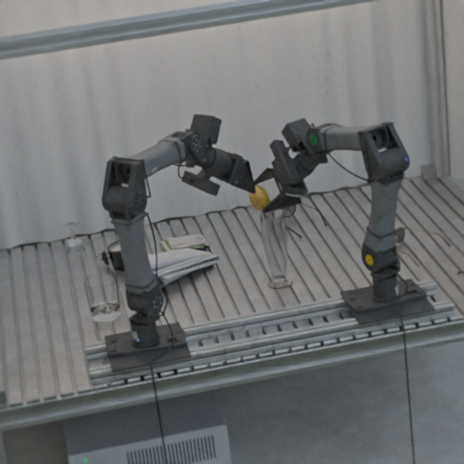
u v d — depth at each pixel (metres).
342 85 4.066
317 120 4.090
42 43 2.890
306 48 4.006
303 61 4.023
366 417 3.869
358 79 4.073
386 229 3.262
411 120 4.141
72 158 3.989
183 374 3.231
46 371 3.297
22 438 3.978
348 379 4.079
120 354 3.245
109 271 3.803
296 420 3.896
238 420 3.932
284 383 4.100
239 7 2.933
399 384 4.019
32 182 3.985
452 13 3.935
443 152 4.149
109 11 3.846
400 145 3.181
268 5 2.944
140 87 3.951
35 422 3.212
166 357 3.215
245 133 4.055
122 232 3.153
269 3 2.942
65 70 3.886
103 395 3.209
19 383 3.257
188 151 3.276
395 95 4.120
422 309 3.295
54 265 3.916
